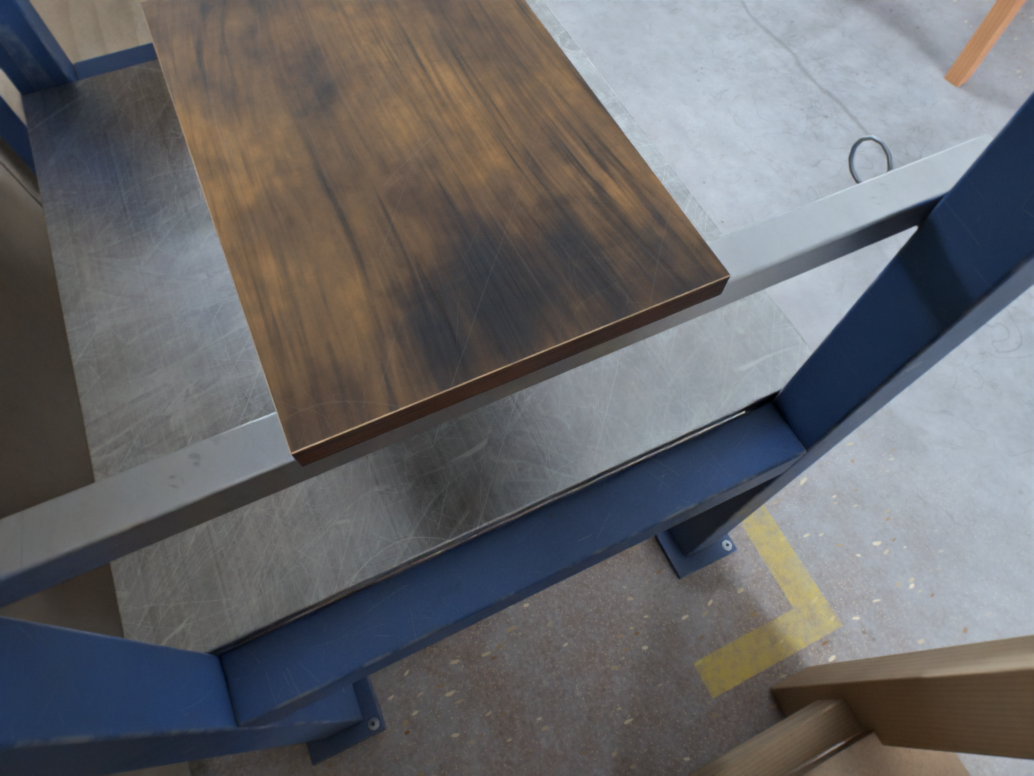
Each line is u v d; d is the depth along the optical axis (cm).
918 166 33.5
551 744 76.9
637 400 50.6
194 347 52.2
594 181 30.7
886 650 82.0
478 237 29.2
